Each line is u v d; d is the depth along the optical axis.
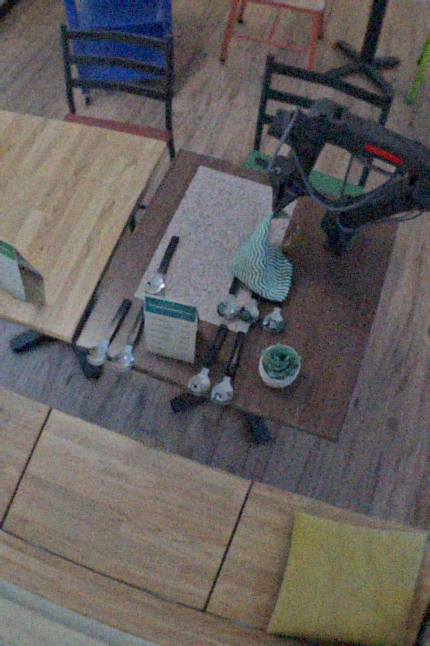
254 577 1.349
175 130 2.526
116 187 1.470
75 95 2.643
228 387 1.244
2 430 1.509
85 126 1.566
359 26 2.902
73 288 1.350
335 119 1.017
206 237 1.402
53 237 1.410
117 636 0.806
